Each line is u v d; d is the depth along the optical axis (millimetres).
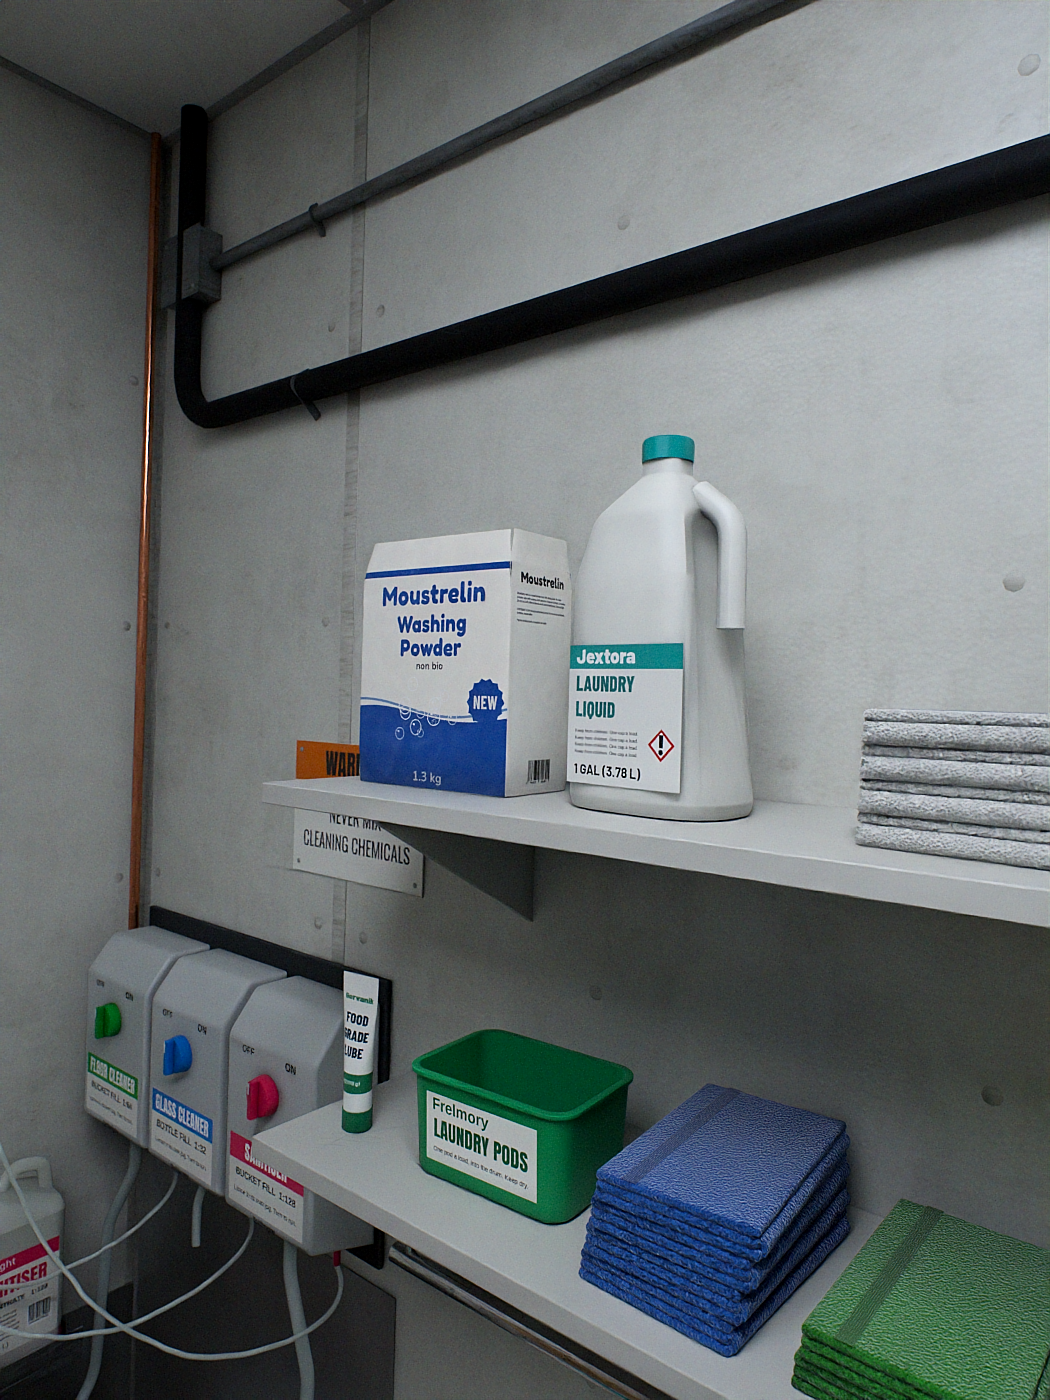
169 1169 1472
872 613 796
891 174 793
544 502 1025
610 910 959
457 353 1068
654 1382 605
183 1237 1443
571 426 1004
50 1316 1299
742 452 875
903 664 778
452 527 1113
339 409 1251
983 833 544
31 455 1391
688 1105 781
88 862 1469
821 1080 815
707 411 900
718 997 879
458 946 1093
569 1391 979
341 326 1252
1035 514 718
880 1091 783
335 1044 1097
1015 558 726
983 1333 572
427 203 1152
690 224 916
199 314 1442
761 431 864
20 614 1383
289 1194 1097
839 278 820
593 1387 958
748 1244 603
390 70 1201
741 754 719
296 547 1305
